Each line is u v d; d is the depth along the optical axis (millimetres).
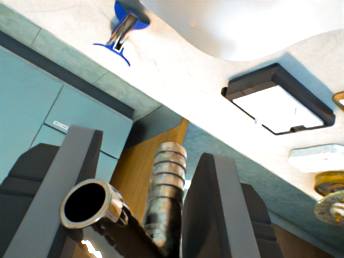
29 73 1975
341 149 445
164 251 72
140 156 2080
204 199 71
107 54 424
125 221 53
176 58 386
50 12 387
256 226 68
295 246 3666
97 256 54
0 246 52
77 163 64
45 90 2004
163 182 84
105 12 356
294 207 3215
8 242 52
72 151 66
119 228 52
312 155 465
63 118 2029
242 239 59
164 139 1864
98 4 349
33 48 2064
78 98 2102
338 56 314
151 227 76
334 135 432
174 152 91
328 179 520
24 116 1917
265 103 389
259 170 2678
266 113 403
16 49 2027
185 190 3912
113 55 422
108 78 2100
